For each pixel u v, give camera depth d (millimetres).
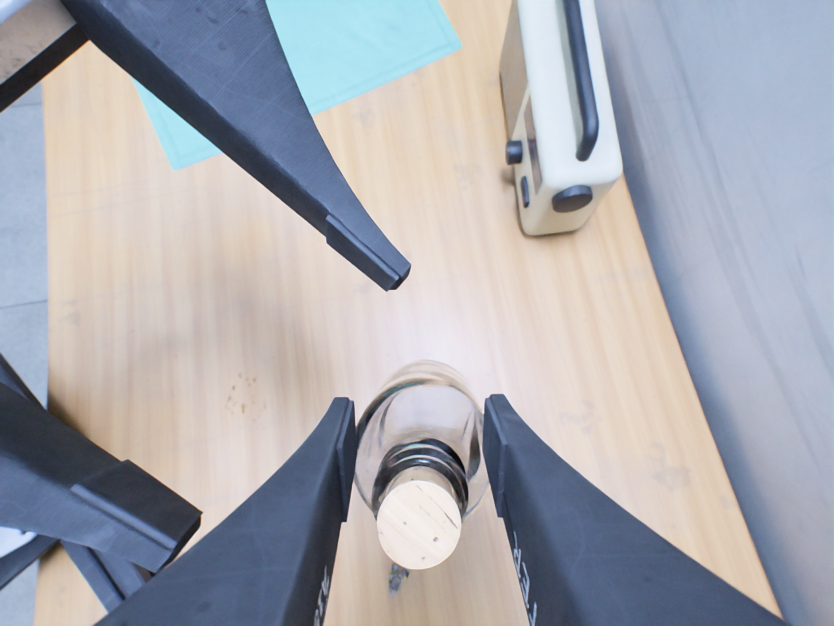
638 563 57
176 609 52
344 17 517
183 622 50
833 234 284
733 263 363
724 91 347
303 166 83
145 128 490
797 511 353
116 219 466
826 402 310
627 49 459
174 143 484
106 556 364
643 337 424
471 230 455
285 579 55
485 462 101
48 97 500
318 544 66
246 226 462
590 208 394
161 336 436
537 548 65
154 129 489
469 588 378
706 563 380
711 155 368
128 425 417
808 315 310
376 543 388
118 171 478
